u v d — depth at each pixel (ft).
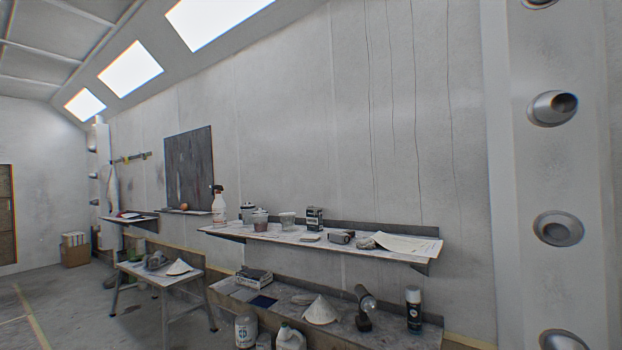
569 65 2.466
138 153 9.880
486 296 3.330
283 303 4.493
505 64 2.796
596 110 2.389
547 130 2.575
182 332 6.345
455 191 3.502
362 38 4.237
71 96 11.342
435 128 3.625
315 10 4.775
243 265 6.152
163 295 5.603
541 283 2.640
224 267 6.763
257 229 4.556
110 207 11.109
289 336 4.948
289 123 5.248
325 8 4.644
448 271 3.586
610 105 2.638
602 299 2.388
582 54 2.412
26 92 11.293
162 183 8.750
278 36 5.349
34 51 7.925
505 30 2.766
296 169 5.177
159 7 6.026
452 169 3.515
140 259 7.510
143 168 9.620
